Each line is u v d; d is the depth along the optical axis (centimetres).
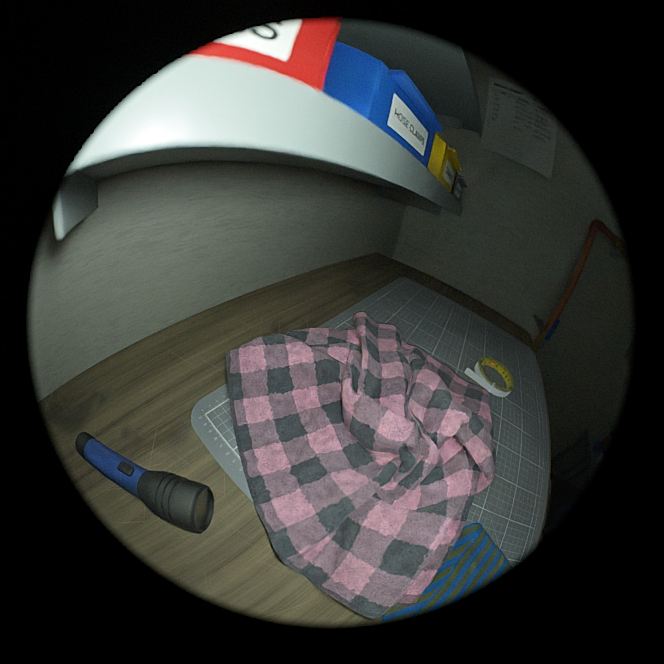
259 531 11.1
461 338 38.6
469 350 35.8
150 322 24.8
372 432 16.7
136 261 19.4
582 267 32.7
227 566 7.5
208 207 24.5
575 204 32.6
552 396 60.7
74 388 13.2
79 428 10.2
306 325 33.9
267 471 15.3
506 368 33.1
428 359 31.2
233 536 10.1
